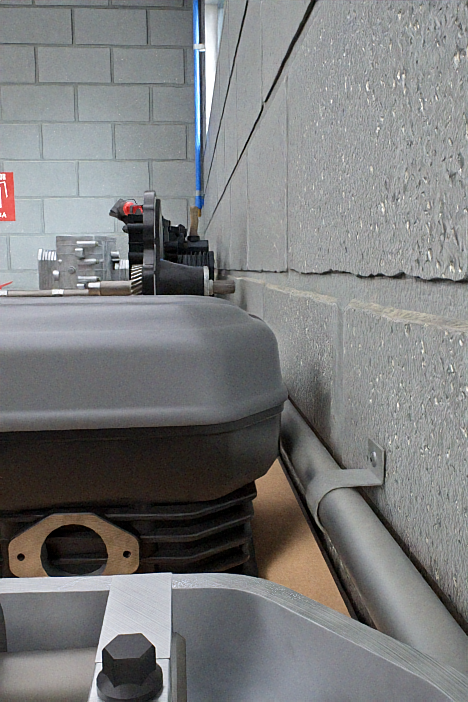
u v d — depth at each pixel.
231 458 0.331
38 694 0.107
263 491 0.523
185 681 0.109
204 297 0.432
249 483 0.374
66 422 0.309
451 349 0.224
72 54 3.341
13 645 0.155
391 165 0.285
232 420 0.324
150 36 3.361
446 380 0.229
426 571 0.252
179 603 0.156
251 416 0.340
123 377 0.314
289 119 0.563
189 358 0.317
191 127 3.439
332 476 0.314
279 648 0.149
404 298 0.282
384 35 0.290
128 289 0.995
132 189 3.458
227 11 1.340
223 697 0.158
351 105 0.351
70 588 0.156
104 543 0.339
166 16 3.354
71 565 0.340
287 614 0.146
